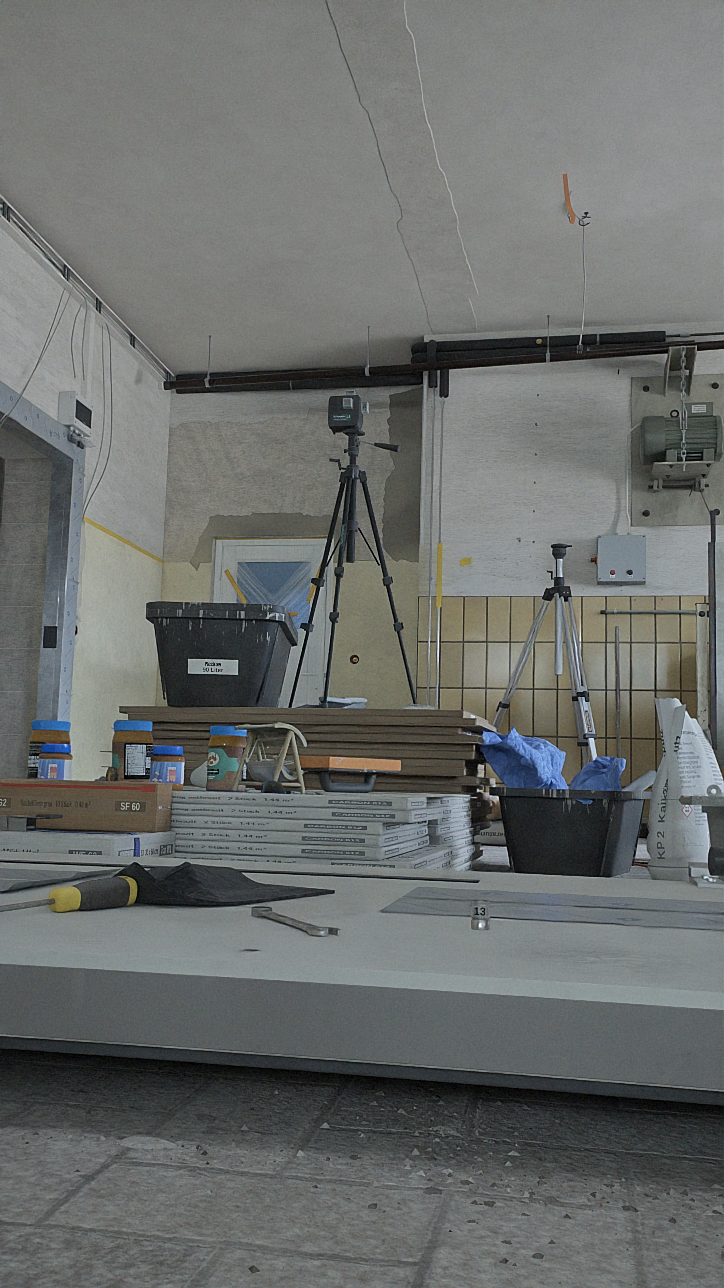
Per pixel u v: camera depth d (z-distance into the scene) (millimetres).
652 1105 1021
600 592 7108
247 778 3749
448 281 6726
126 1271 651
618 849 3651
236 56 4712
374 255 6428
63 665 6577
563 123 5117
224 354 7984
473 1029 837
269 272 6679
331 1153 863
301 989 864
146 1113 952
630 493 7155
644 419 6832
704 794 3393
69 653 6654
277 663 4138
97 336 7149
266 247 6369
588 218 5953
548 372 7355
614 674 7013
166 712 3887
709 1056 805
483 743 3761
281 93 4952
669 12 4385
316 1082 1063
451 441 7413
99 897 1182
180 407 8418
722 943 1078
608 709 6992
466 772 3682
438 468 7406
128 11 4461
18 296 6136
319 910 1244
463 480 7364
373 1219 736
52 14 4495
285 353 7932
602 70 4739
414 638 7864
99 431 7179
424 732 3668
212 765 2801
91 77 4884
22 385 6179
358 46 4622
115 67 4810
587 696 6271
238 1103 988
